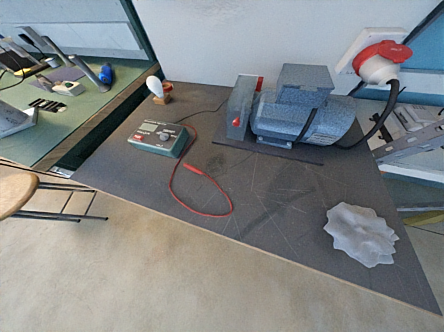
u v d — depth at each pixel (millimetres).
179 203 305
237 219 278
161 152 359
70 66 684
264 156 362
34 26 657
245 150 378
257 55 436
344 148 341
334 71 413
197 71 553
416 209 585
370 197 286
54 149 369
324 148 364
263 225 269
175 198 309
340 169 327
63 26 610
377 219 219
